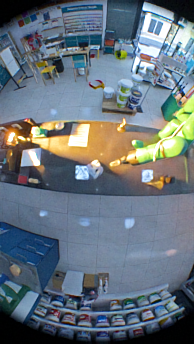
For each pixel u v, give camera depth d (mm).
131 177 672
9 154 588
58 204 1587
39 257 841
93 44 2521
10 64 1387
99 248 1444
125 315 646
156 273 1280
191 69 2291
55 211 1562
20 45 1873
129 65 2475
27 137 725
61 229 1501
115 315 640
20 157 690
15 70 1706
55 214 1551
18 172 665
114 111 1932
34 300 412
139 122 1917
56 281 1054
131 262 1374
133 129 745
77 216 1556
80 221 1540
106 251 1432
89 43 2473
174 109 1530
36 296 478
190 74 2757
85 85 2139
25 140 659
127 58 2636
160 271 1286
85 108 1964
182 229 1485
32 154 684
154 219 1549
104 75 2258
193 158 713
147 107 2020
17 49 1947
